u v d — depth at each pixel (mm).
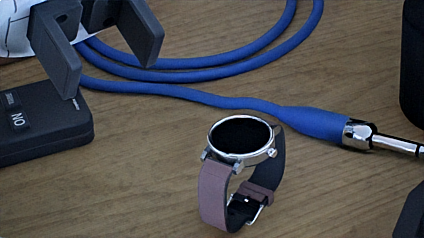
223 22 591
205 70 545
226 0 609
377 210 463
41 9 355
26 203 482
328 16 588
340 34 573
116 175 493
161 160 499
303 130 501
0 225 472
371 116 515
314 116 498
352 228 455
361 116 516
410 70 494
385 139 487
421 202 413
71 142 506
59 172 498
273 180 473
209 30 585
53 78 363
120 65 554
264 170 476
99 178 492
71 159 505
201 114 526
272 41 572
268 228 459
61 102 515
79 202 480
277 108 509
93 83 544
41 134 498
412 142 483
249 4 604
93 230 465
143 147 508
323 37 572
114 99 540
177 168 494
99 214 473
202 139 510
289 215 464
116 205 477
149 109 532
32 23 361
